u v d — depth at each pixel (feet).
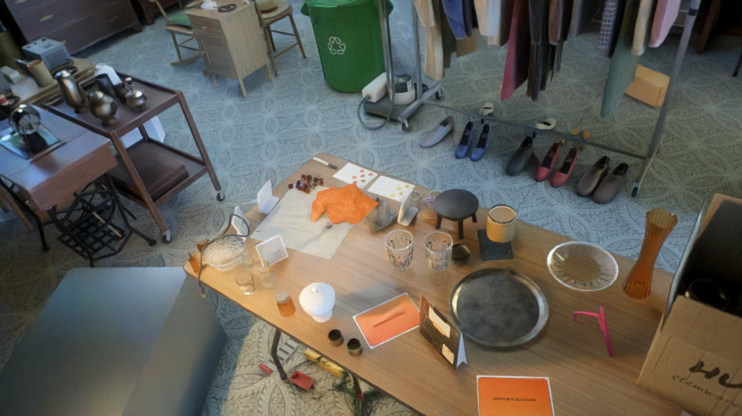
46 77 9.775
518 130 11.157
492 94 12.375
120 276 6.941
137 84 9.560
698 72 12.034
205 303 7.310
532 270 5.175
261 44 13.544
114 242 10.005
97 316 6.460
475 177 10.158
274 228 6.096
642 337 4.480
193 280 6.983
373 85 12.038
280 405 7.060
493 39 8.889
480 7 8.623
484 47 14.250
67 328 6.372
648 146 10.234
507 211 5.439
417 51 10.929
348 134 11.828
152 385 5.979
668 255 8.166
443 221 5.848
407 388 4.394
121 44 17.696
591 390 4.185
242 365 7.604
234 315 8.318
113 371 5.821
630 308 4.711
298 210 6.282
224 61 13.259
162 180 9.366
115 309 6.512
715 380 3.619
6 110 7.694
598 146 9.772
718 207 3.972
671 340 3.639
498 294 4.991
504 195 9.670
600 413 4.038
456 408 4.211
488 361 4.490
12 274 9.673
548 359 4.435
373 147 11.328
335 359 4.688
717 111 10.823
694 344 3.535
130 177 9.513
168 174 9.437
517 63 9.228
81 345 6.149
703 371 3.633
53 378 5.844
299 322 5.043
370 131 11.812
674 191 9.212
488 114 11.755
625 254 8.286
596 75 12.463
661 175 9.563
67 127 8.443
